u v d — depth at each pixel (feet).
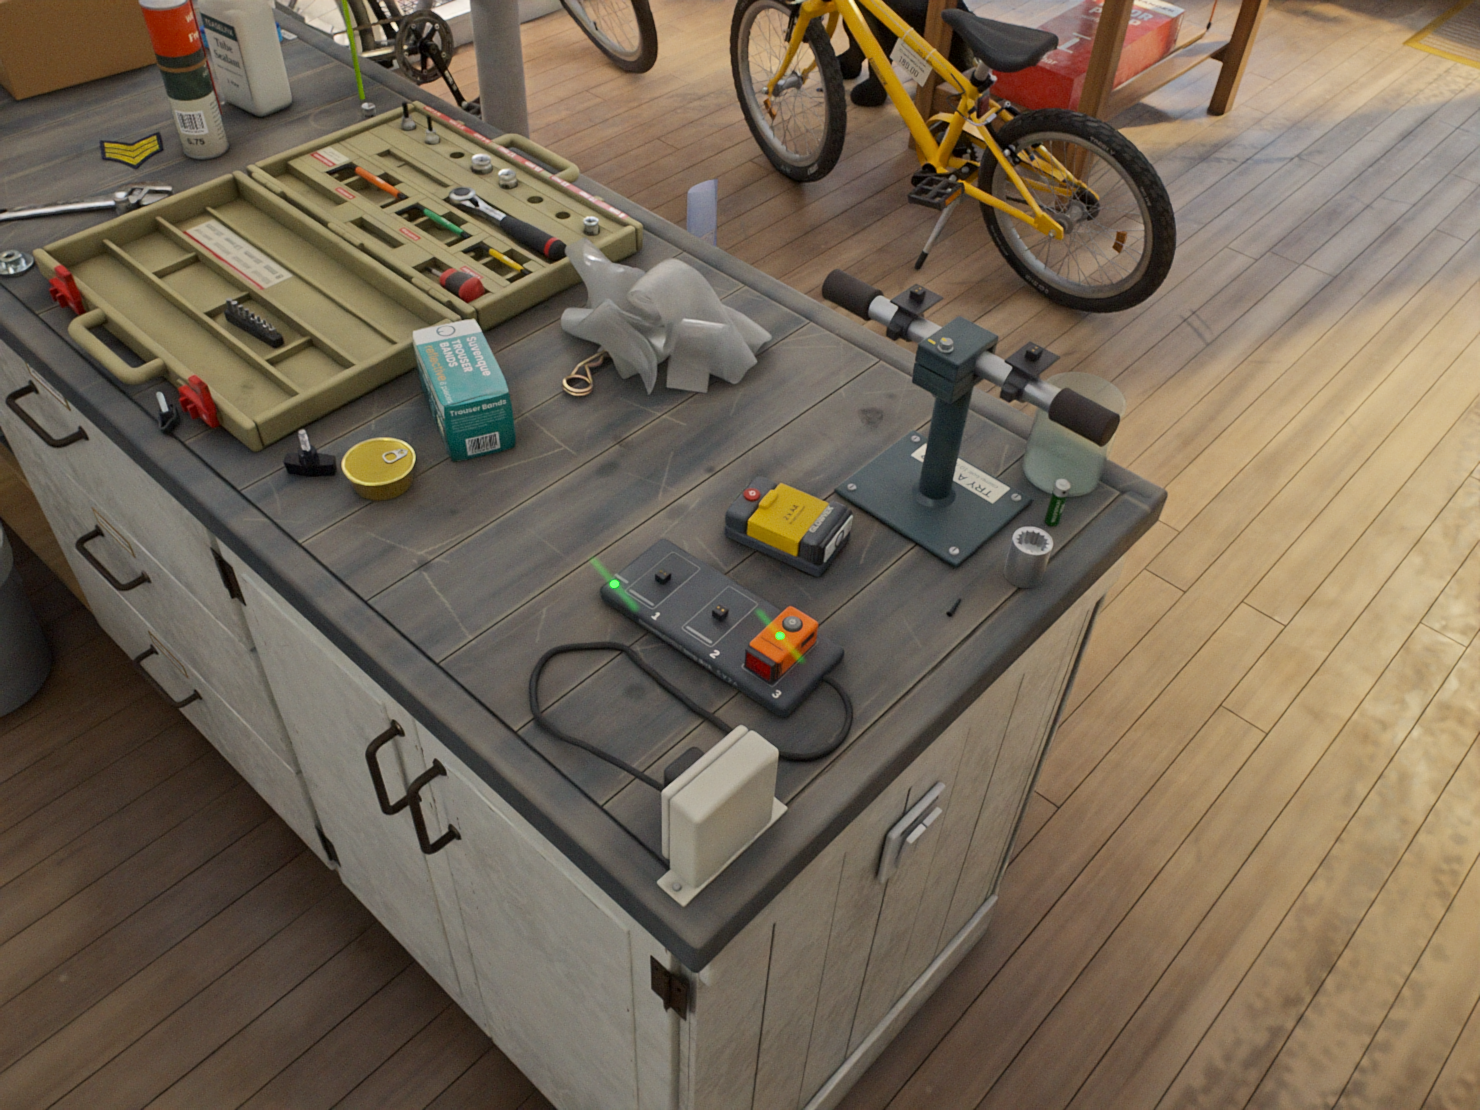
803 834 3.153
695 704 3.400
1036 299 10.001
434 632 3.570
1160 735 7.012
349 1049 5.616
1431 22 14.185
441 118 5.453
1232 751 6.952
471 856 3.989
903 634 3.632
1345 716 7.155
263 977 5.836
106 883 6.141
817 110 12.140
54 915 6.013
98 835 6.324
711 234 10.058
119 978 5.807
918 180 9.790
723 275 4.900
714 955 3.040
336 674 3.980
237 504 3.904
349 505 3.920
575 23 12.866
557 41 13.005
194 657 5.480
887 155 11.563
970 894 5.508
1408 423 9.062
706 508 3.971
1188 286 10.215
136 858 6.242
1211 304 10.043
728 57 12.888
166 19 4.941
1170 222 8.717
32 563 7.606
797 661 3.459
